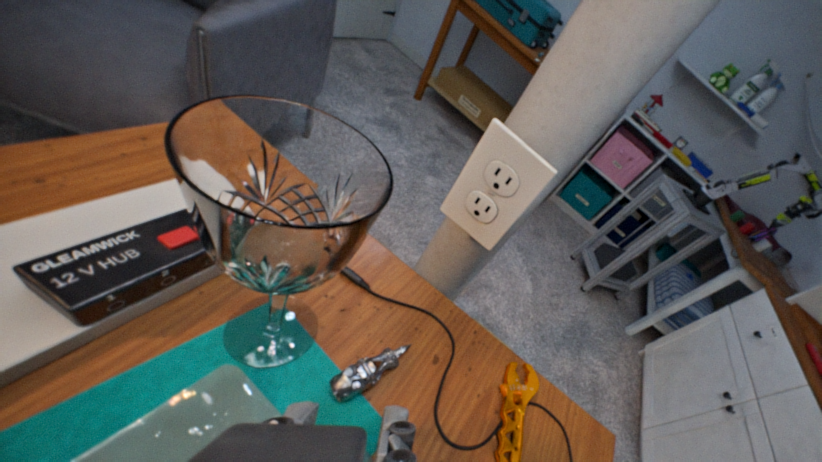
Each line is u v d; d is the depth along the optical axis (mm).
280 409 228
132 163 275
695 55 2021
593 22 244
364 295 316
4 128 937
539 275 1888
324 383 251
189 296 241
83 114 736
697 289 1709
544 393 362
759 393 1159
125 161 273
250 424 74
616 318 2051
